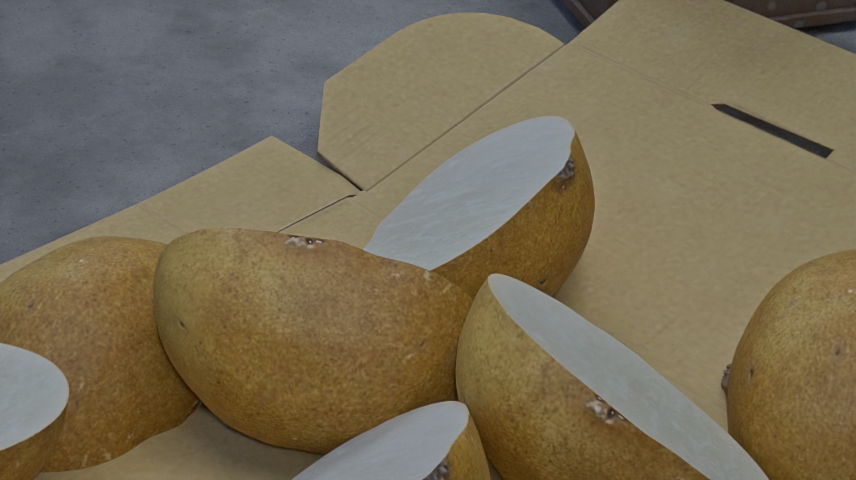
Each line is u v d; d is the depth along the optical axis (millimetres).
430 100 1032
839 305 798
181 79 1103
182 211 979
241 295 763
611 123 1006
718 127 992
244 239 774
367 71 1045
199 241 779
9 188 1003
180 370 789
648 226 944
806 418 783
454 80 1042
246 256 769
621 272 923
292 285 764
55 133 1051
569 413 716
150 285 834
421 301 773
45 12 1171
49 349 805
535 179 859
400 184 992
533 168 872
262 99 1085
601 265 928
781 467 790
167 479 808
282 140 1047
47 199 995
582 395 715
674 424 754
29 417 738
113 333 815
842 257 828
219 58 1125
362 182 996
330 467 754
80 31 1151
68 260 834
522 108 1025
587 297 913
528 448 727
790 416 786
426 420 747
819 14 1148
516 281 780
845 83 997
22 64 1116
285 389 768
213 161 1028
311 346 762
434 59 1051
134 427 821
